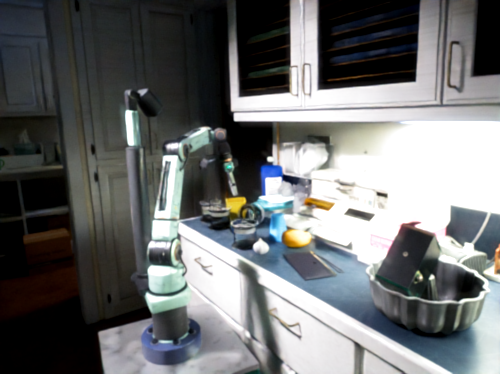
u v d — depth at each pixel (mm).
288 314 1105
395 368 805
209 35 2614
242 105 1716
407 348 773
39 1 2190
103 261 2478
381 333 827
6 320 2573
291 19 1373
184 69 2607
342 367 942
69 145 2271
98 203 2410
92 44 2248
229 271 1378
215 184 2803
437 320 778
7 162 3508
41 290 3004
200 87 2672
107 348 1097
